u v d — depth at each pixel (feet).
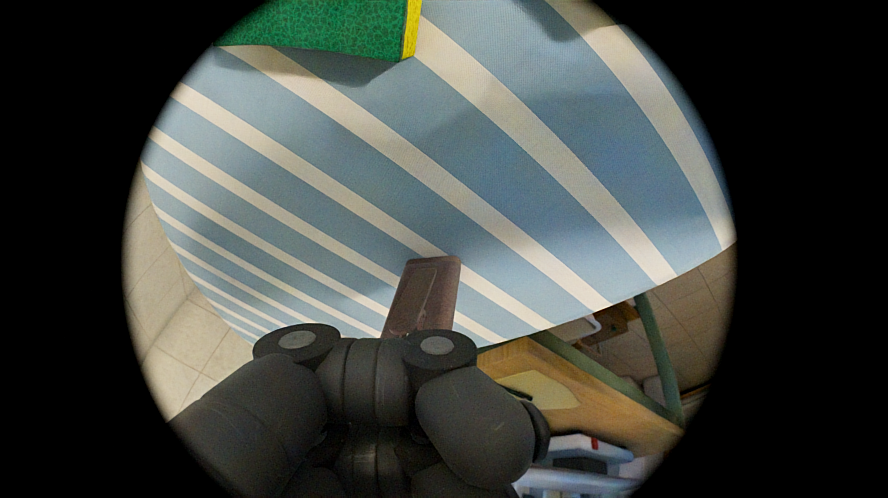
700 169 0.336
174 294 1.860
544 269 0.545
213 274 0.836
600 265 0.509
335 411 0.192
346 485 0.196
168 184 0.571
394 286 0.683
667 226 0.417
